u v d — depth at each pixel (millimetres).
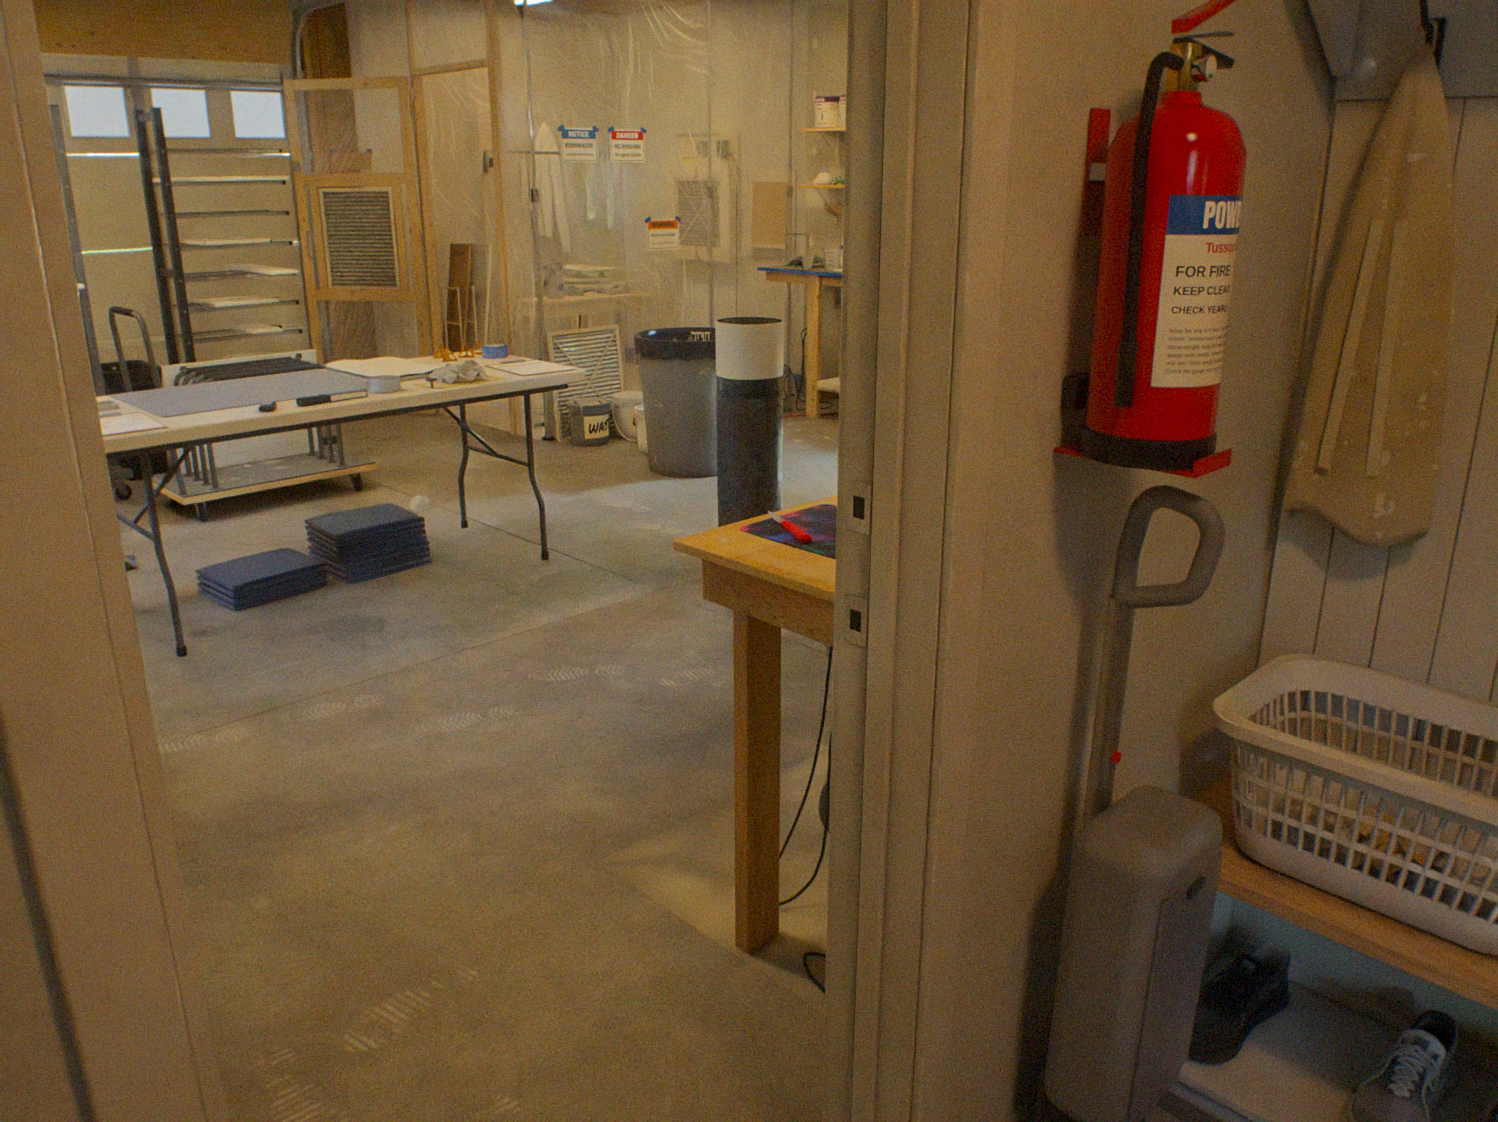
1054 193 1269
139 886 712
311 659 3636
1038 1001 1713
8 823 665
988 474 1272
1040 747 1534
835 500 2264
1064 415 1388
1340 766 1548
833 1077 1606
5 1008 686
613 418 6561
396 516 4459
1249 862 1733
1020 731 1486
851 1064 1571
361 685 3450
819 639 1854
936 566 1273
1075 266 1332
